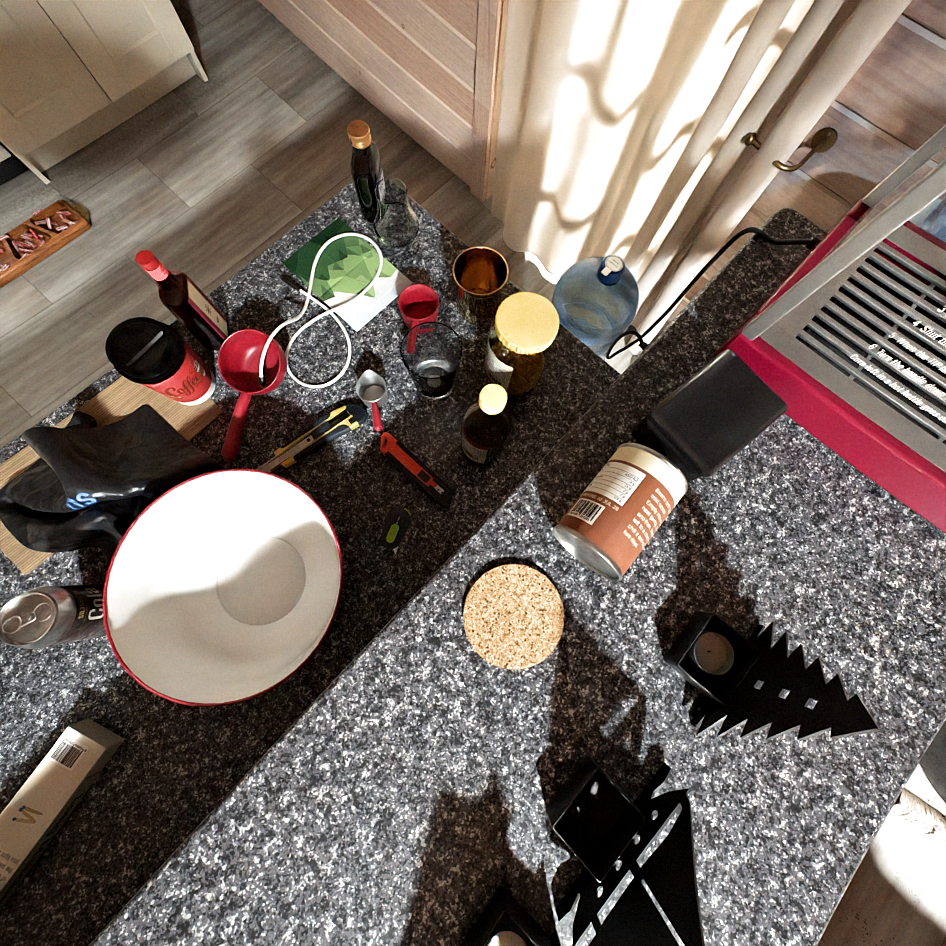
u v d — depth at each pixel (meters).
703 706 0.441
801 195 1.091
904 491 0.474
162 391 0.630
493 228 1.864
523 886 0.403
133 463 0.632
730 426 0.437
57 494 0.627
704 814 0.421
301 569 0.644
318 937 0.390
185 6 2.045
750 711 0.388
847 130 0.965
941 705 0.451
